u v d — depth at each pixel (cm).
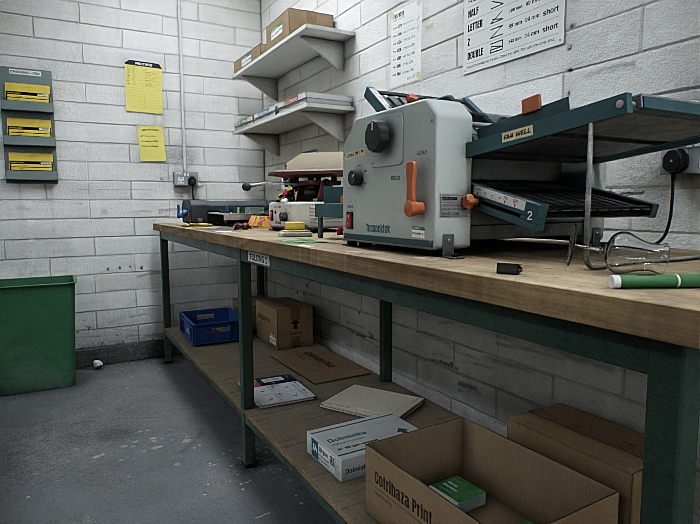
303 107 243.7
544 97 158.1
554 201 102.7
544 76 157.7
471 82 184.4
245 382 192.2
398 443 131.7
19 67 290.6
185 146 334.7
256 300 297.5
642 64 131.9
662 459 59.2
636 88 133.5
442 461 139.8
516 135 92.3
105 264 320.1
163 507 170.5
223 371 238.2
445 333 204.3
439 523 104.8
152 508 170.0
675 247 127.4
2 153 290.3
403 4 215.7
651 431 60.1
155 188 330.0
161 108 327.1
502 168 118.6
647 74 130.9
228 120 348.1
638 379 137.4
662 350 58.5
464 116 103.0
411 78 213.7
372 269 104.6
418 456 135.4
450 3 191.4
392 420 167.2
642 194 133.7
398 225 112.7
